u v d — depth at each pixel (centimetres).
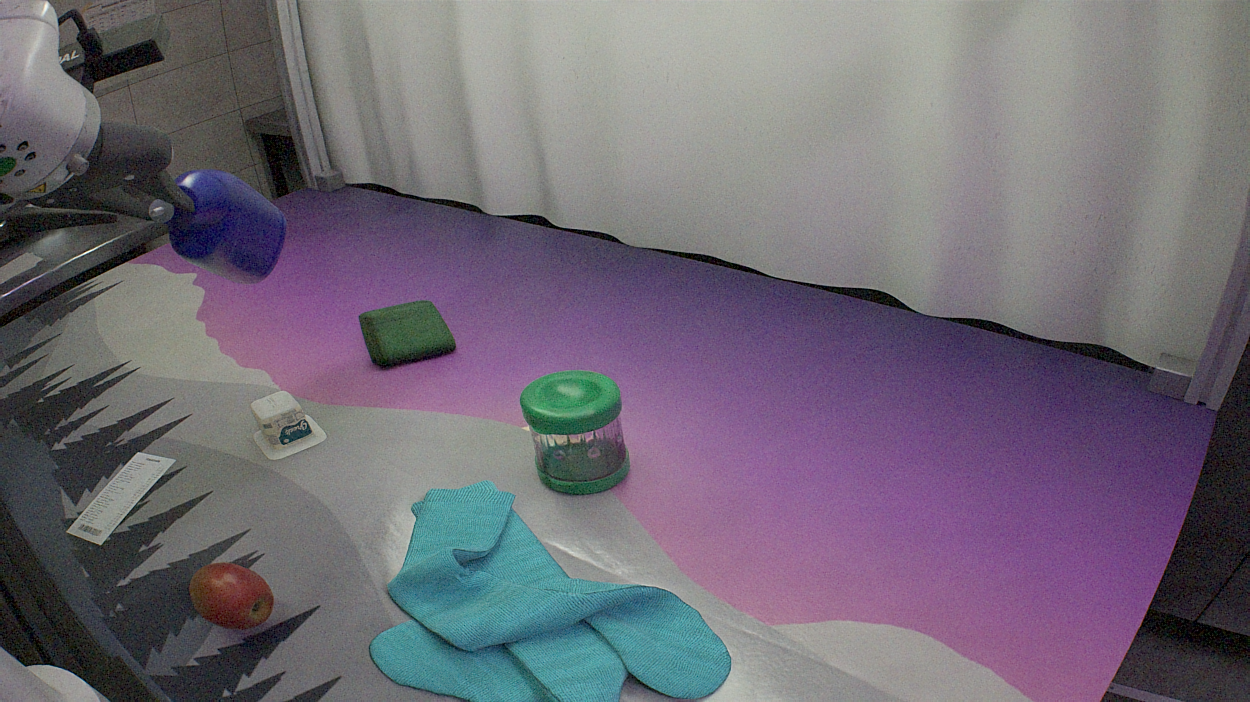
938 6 70.8
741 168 96.6
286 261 115.6
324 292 105.3
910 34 75.9
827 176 90.4
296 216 132.6
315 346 92.6
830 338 88.5
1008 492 65.1
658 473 70.4
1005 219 81.9
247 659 51.7
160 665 50.0
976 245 85.0
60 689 34.4
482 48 108.1
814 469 69.7
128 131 38.1
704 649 52.2
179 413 81.2
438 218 126.1
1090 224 76.2
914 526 62.6
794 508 65.5
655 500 67.3
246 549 62.7
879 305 94.4
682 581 59.1
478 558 60.9
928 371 81.9
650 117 99.3
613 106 100.6
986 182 80.2
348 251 117.0
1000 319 89.1
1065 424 72.6
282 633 54.4
